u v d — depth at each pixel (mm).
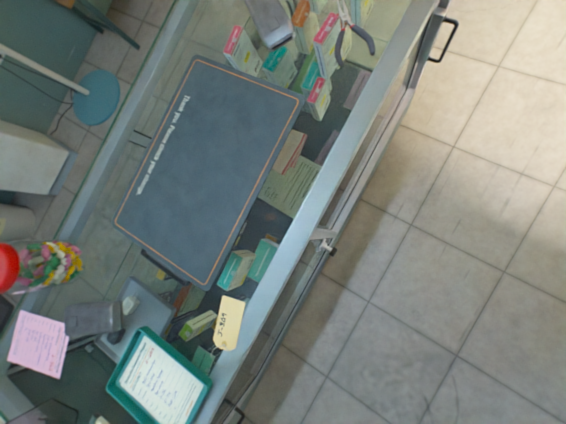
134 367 541
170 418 511
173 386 516
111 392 534
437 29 720
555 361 1105
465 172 1253
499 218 1200
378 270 1307
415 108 1338
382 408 1242
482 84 1273
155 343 518
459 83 1299
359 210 1358
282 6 522
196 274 532
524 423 1111
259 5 527
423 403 1203
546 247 1148
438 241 1253
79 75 1947
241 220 519
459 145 1271
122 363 544
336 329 1328
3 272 476
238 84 551
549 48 1221
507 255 1179
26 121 1842
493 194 1216
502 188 1209
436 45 1343
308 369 1342
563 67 1200
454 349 1194
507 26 1272
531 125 1206
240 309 504
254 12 529
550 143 1182
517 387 1127
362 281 1320
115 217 596
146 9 1850
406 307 1259
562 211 1147
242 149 534
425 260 1259
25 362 620
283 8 520
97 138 1845
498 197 1209
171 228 557
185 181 560
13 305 1875
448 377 1189
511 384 1132
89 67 1930
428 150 1304
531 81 1224
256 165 523
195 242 539
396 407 1228
